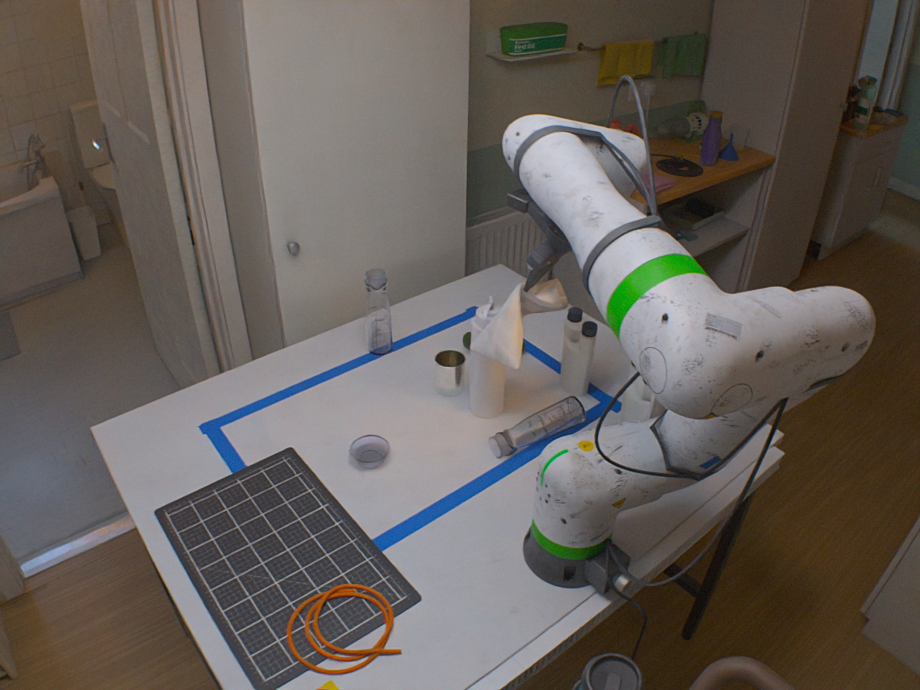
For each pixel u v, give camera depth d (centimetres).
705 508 126.2
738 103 278.3
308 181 161.1
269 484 129.0
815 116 279.1
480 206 242.7
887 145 362.6
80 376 282.3
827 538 216.6
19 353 294.5
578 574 110.4
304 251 169.8
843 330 71.0
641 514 124.8
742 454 137.6
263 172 152.5
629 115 270.4
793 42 247.5
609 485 101.1
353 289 185.5
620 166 100.0
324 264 175.6
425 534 120.7
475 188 237.2
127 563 204.8
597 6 231.5
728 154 263.1
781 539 217.0
